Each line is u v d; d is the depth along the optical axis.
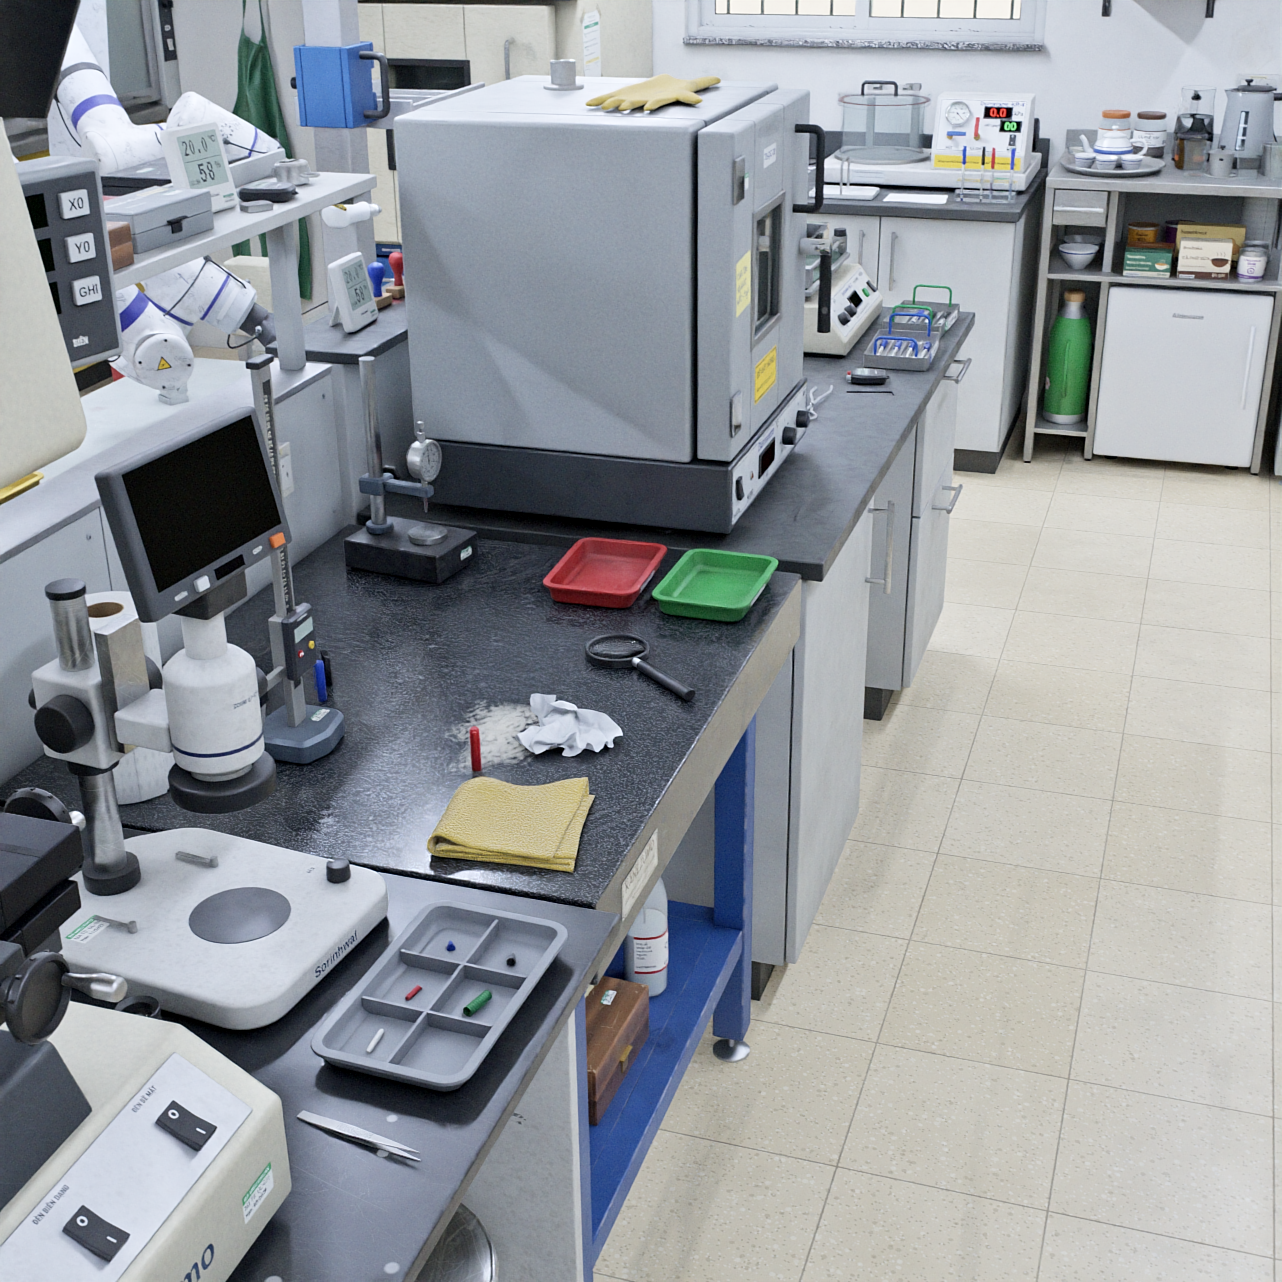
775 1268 2.345
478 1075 1.476
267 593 2.435
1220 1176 2.494
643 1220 2.430
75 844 1.184
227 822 1.865
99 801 1.641
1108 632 4.200
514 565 2.517
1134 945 3.015
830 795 2.944
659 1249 2.379
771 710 2.644
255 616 2.363
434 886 1.744
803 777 2.693
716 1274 2.337
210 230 2.096
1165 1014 2.838
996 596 4.409
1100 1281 2.316
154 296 3.044
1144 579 4.496
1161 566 4.574
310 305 6.509
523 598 2.407
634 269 2.435
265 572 2.471
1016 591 4.436
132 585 1.394
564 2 5.033
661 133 2.346
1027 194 5.070
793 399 2.852
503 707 2.104
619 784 1.928
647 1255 2.370
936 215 4.914
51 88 1.049
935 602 3.961
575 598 2.375
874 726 3.772
